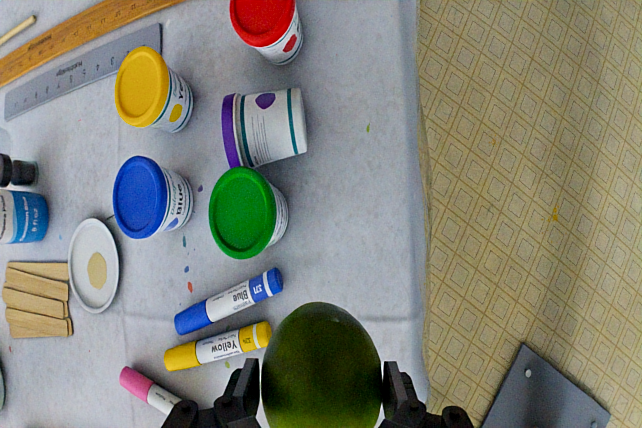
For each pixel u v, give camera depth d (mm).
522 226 1032
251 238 320
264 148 348
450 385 1054
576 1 1011
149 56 339
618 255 980
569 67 1015
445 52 1075
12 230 381
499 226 1042
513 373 1012
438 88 1076
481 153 1054
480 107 1056
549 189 1020
